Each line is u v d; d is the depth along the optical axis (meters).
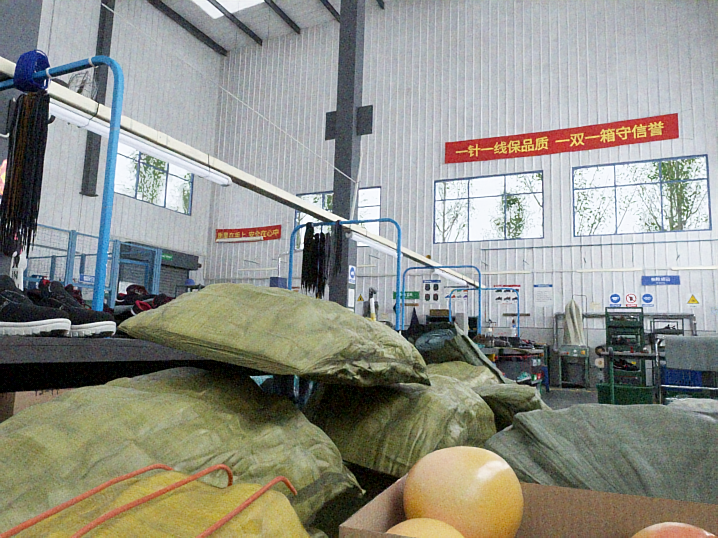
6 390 1.476
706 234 11.113
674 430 1.053
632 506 0.517
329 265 4.375
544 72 12.968
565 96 12.684
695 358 4.323
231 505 0.522
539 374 9.076
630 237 11.695
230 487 0.579
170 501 0.519
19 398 4.145
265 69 16.565
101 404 0.955
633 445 1.030
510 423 2.145
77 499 0.472
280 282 11.917
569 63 12.751
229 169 3.246
